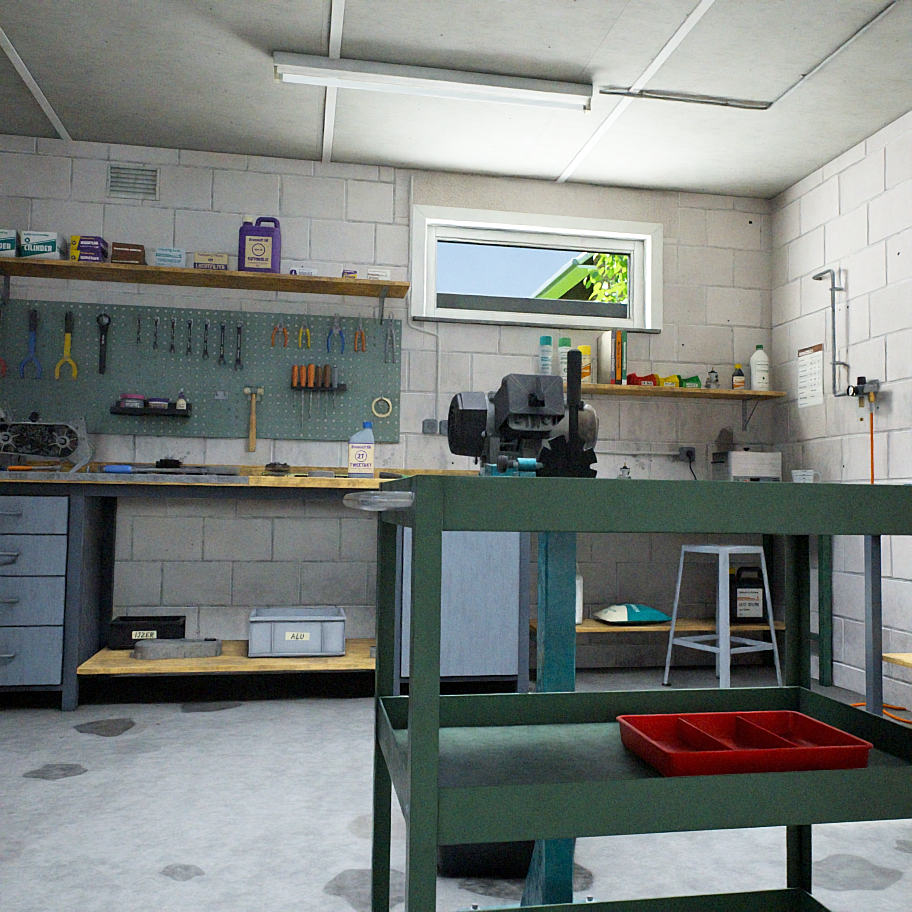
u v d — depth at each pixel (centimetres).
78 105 368.2
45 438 356.8
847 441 397.7
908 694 353.9
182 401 399.6
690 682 403.9
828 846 211.0
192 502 406.0
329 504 417.5
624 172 432.9
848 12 290.1
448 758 120.4
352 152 413.6
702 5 286.1
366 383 423.7
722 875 193.5
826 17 293.2
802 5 286.4
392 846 206.8
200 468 343.6
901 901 182.1
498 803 93.9
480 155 414.8
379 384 422.6
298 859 198.5
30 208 400.2
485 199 439.5
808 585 147.4
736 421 458.3
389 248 429.2
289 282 400.2
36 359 390.1
